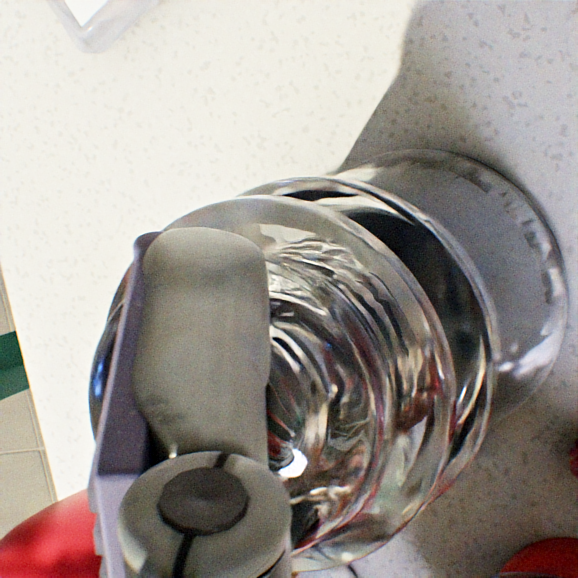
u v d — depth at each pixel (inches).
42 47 10.97
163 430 3.15
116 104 10.72
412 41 9.31
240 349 3.56
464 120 9.24
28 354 11.79
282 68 9.88
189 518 2.80
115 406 3.29
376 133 9.60
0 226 11.63
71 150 11.05
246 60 10.02
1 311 58.11
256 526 2.81
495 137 9.15
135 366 3.45
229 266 3.92
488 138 9.18
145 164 10.70
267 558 2.78
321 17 9.63
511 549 9.78
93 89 10.80
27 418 58.72
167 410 3.22
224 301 3.78
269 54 9.91
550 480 9.50
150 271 3.91
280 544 2.82
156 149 10.61
